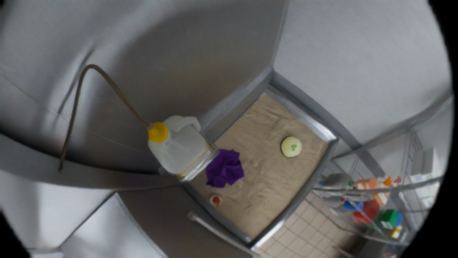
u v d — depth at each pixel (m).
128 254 0.203
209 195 0.774
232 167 0.826
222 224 0.698
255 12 0.419
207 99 0.592
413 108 0.209
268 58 0.808
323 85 0.684
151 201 0.404
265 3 0.417
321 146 0.820
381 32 0.237
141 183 0.446
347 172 0.897
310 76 0.726
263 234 0.602
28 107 0.100
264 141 0.892
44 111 0.135
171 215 0.421
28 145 0.111
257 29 0.504
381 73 0.331
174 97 0.428
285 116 0.950
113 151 0.354
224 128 0.921
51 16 0.077
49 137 0.160
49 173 0.124
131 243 0.223
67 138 0.161
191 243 0.333
